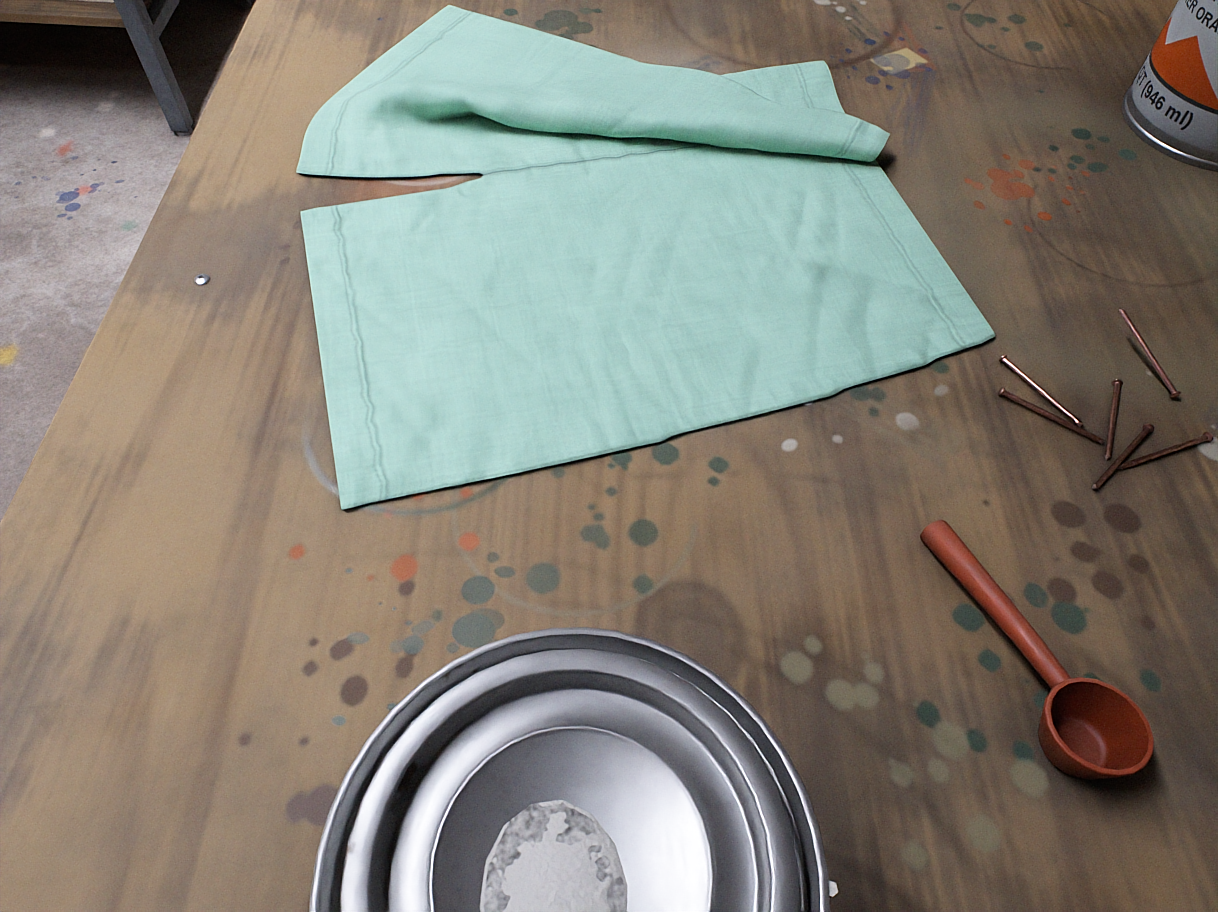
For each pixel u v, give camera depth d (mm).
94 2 1901
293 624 353
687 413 417
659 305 459
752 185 520
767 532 382
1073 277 481
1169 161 542
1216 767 326
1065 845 309
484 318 452
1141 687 343
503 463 398
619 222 499
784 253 485
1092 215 512
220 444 405
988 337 450
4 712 331
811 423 418
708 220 501
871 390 431
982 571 354
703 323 452
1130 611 362
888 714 335
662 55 608
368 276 469
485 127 550
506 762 203
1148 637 356
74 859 302
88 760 321
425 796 199
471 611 357
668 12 642
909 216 505
